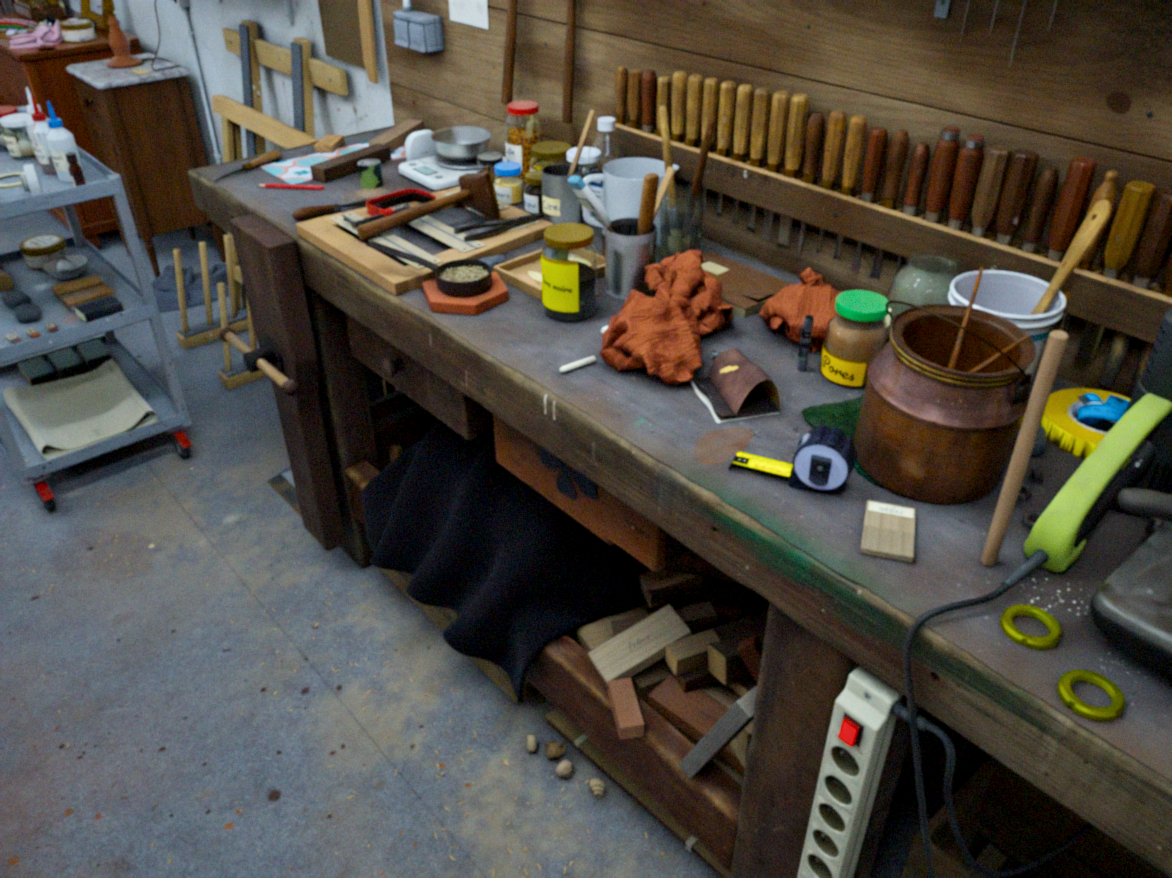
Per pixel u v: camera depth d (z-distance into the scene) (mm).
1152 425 995
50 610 2222
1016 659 913
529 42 1993
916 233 1407
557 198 1790
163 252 3985
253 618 2197
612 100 1867
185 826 1752
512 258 1717
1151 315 1196
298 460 2137
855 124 1427
